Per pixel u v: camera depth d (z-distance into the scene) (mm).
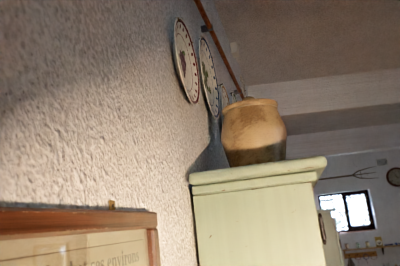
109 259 521
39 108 440
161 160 829
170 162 890
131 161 671
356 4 2281
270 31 2497
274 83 3450
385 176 7868
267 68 3104
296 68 3169
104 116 597
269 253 916
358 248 7588
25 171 400
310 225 908
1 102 381
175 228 849
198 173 961
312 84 3429
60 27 512
